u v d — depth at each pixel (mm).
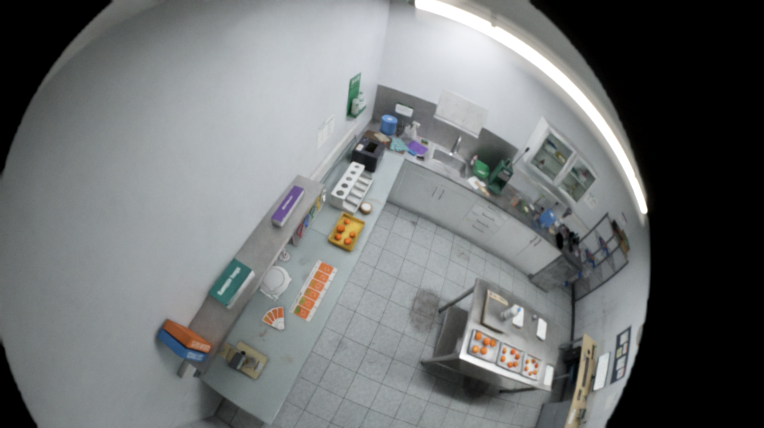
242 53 651
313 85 1232
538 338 1560
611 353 998
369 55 1713
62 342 391
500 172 2148
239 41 595
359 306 2640
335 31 1048
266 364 1509
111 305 618
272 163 1296
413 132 2556
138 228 651
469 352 1526
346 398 2181
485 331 1635
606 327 1370
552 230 2090
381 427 2024
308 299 1726
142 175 580
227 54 597
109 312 613
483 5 195
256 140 1056
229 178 1015
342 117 1925
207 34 463
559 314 2506
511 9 96
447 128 2409
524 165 2106
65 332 408
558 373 2049
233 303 1212
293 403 2146
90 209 437
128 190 552
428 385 2219
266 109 992
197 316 1184
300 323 1649
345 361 2362
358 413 2104
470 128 2214
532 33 154
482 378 1993
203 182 871
